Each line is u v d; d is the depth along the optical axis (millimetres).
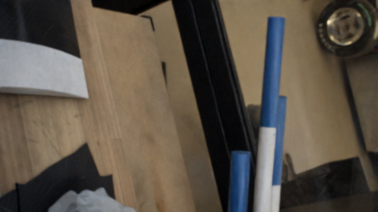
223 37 1558
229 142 1542
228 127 1543
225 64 1544
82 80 698
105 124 719
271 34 1100
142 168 1217
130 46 1300
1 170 572
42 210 595
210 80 1571
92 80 721
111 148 717
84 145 675
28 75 602
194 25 1593
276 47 1099
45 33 644
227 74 1542
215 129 1564
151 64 1350
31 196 588
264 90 1109
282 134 1147
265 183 1112
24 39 611
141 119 1260
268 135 1107
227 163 1546
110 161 709
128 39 1301
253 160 1516
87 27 742
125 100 1231
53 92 638
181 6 1615
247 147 1514
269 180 1115
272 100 1103
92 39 743
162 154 1290
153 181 1236
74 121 675
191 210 1325
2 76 577
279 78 1108
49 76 630
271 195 1152
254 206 1123
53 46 651
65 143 654
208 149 1588
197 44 1589
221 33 1561
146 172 1224
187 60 1607
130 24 1323
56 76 642
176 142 1349
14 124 600
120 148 731
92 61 731
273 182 1149
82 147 672
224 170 1551
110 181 693
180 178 1323
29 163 603
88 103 704
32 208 585
